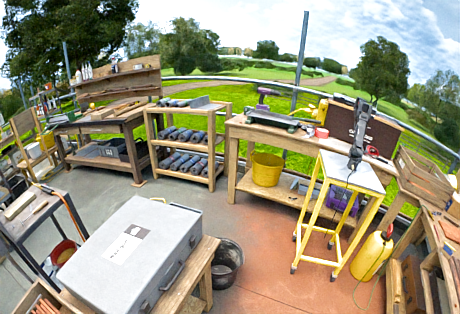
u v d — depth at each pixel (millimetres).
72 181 2575
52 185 2555
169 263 836
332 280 1639
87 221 2037
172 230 887
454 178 1199
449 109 24488
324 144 1381
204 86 22042
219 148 8563
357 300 1582
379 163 1306
